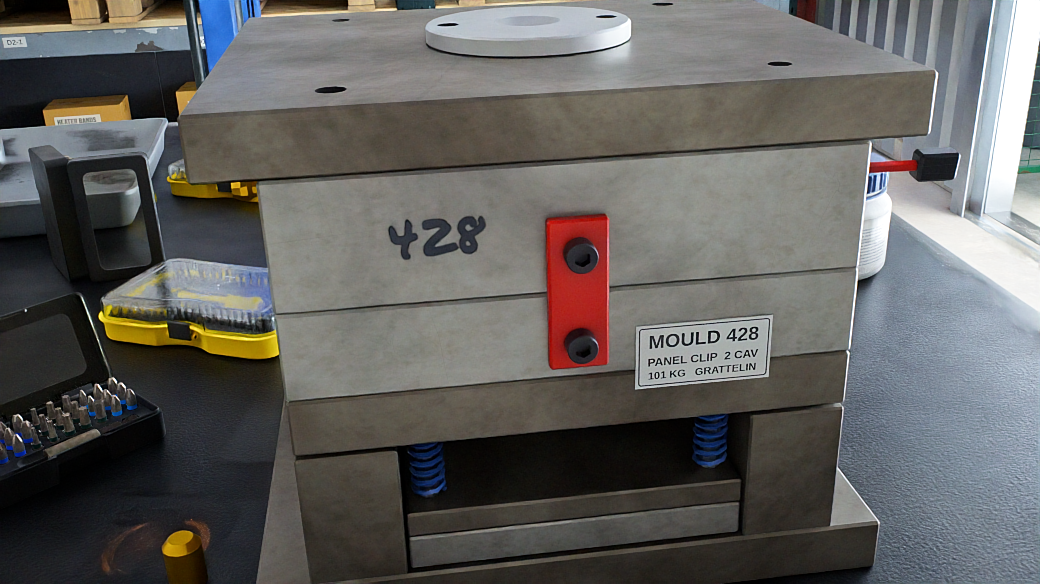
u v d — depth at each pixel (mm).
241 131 380
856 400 655
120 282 874
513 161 399
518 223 409
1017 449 597
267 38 528
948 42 3754
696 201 416
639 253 422
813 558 497
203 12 2623
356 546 458
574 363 430
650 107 398
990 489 562
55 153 856
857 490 564
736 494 478
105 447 613
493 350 429
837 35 488
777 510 483
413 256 409
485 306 421
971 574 498
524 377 436
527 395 440
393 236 404
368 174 394
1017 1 3330
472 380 433
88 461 609
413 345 423
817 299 441
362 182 394
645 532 479
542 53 458
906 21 4042
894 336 737
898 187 3909
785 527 487
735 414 482
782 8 4096
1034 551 512
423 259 410
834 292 441
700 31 509
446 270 413
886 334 740
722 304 436
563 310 420
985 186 3545
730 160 412
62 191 847
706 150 410
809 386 458
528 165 401
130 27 3791
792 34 494
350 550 458
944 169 482
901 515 543
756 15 551
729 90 400
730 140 408
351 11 3878
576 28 475
